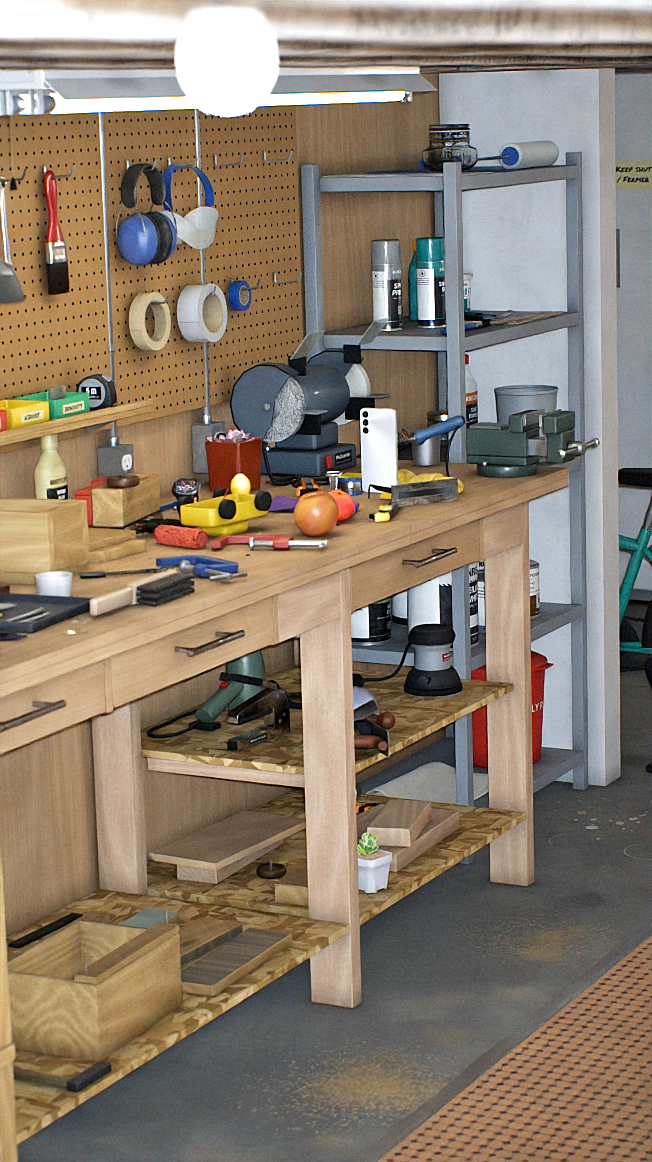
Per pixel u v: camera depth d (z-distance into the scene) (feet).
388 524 15.382
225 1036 15.276
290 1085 14.488
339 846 15.511
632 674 24.393
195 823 17.483
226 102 5.294
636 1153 13.377
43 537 13.718
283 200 17.846
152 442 16.691
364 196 19.109
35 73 12.248
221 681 17.676
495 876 18.080
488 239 20.144
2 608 13.042
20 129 15.020
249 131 17.372
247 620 14.221
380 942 16.889
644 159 26.785
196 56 5.258
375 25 7.356
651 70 25.738
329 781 15.462
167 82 13.154
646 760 21.260
